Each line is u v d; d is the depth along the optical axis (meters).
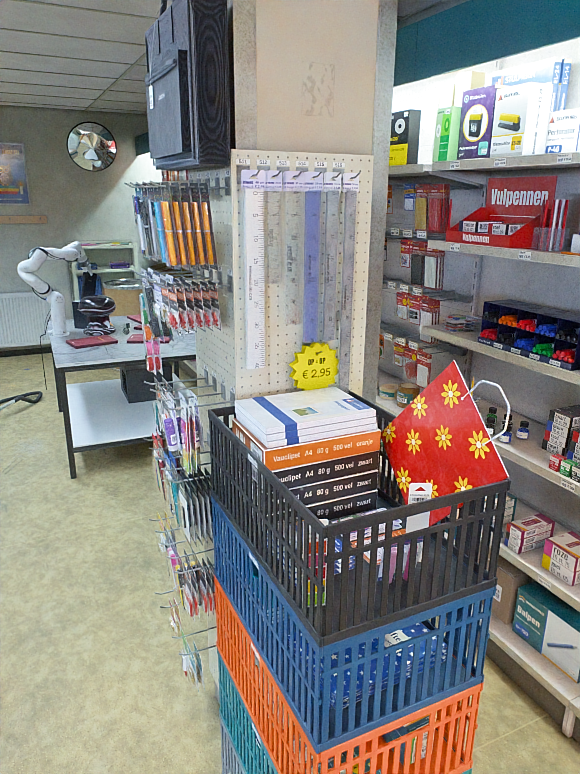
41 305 6.687
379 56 1.428
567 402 2.303
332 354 1.529
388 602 1.123
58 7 2.882
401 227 3.121
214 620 1.998
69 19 3.078
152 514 3.456
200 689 2.236
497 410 2.584
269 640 1.247
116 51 3.755
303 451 1.317
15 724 2.081
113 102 5.835
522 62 2.295
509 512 2.396
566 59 2.049
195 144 1.286
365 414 1.373
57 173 6.467
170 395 1.621
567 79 2.075
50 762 1.943
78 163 6.411
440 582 1.183
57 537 3.215
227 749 1.708
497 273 2.549
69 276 6.816
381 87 1.453
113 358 3.761
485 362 2.682
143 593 2.771
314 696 1.058
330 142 1.439
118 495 3.671
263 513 1.182
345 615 1.014
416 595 1.144
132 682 2.265
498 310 2.315
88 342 4.069
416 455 1.335
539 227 2.071
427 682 1.165
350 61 1.403
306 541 1.005
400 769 1.315
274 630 1.210
